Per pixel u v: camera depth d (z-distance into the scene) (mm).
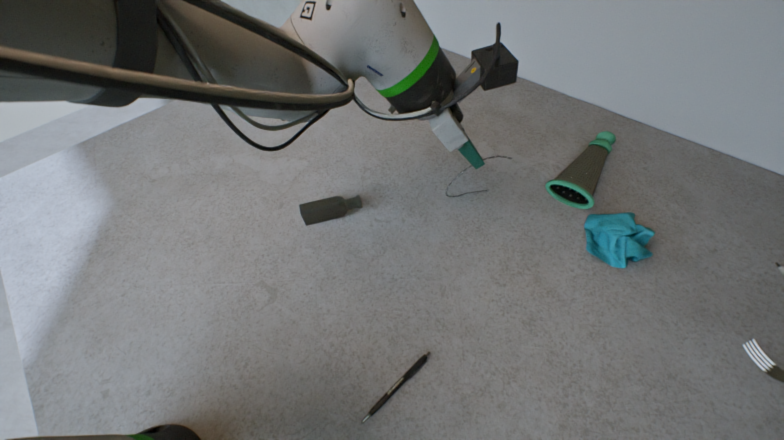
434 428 412
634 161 694
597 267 542
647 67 699
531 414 417
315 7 321
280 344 486
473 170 699
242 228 628
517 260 557
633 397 423
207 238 616
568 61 807
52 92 173
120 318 524
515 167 699
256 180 709
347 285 542
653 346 461
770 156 646
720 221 588
